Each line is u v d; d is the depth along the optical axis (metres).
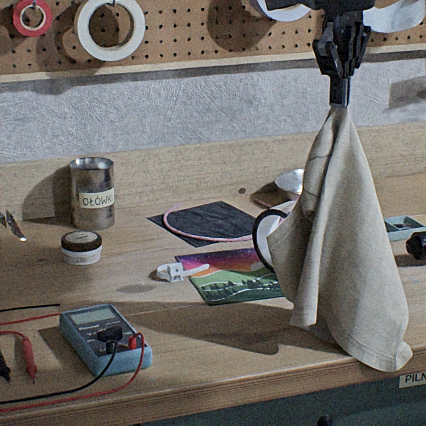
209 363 1.416
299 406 1.461
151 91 1.947
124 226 1.878
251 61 1.964
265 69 2.008
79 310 1.502
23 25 1.771
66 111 1.905
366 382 1.487
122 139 1.952
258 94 2.017
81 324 1.461
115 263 1.726
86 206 1.847
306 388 1.421
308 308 1.416
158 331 1.503
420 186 2.075
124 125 1.947
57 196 1.914
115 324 1.460
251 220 1.902
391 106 2.115
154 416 1.357
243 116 2.018
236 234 1.840
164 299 1.600
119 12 1.865
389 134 2.101
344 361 1.429
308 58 2.000
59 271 1.696
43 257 1.749
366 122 2.106
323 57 1.353
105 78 1.913
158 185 1.971
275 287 1.636
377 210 1.420
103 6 1.853
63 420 1.317
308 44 2.003
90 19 1.852
